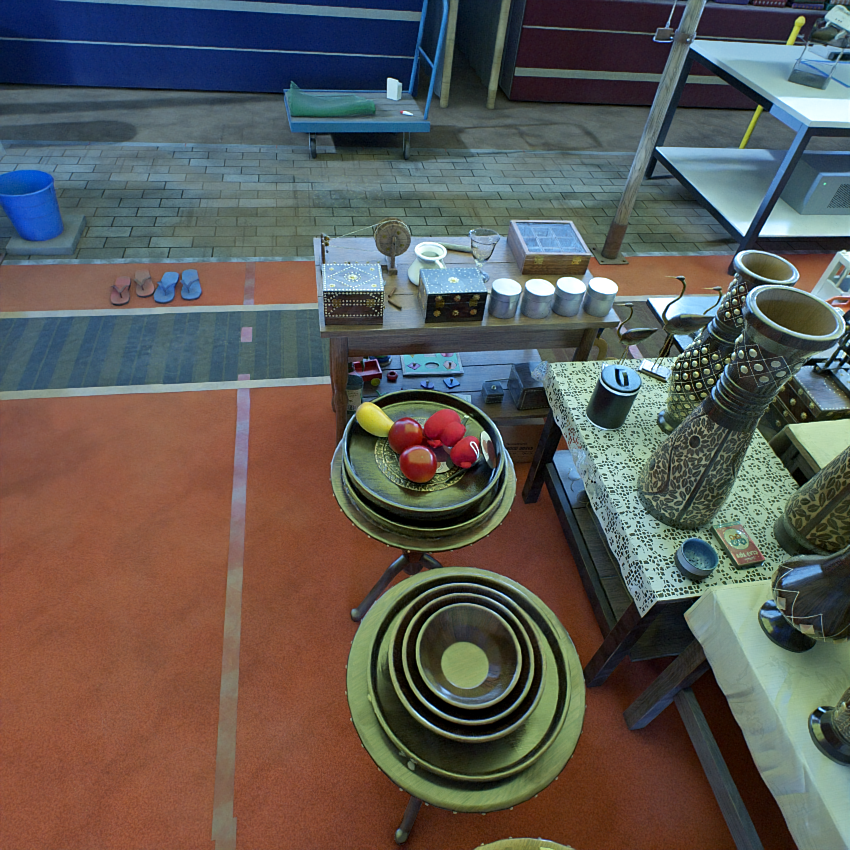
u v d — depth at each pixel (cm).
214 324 276.7
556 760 109.5
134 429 229.6
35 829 142.5
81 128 406.7
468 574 129.6
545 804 155.4
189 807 148.2
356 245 193.3
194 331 272.1
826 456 152.2
